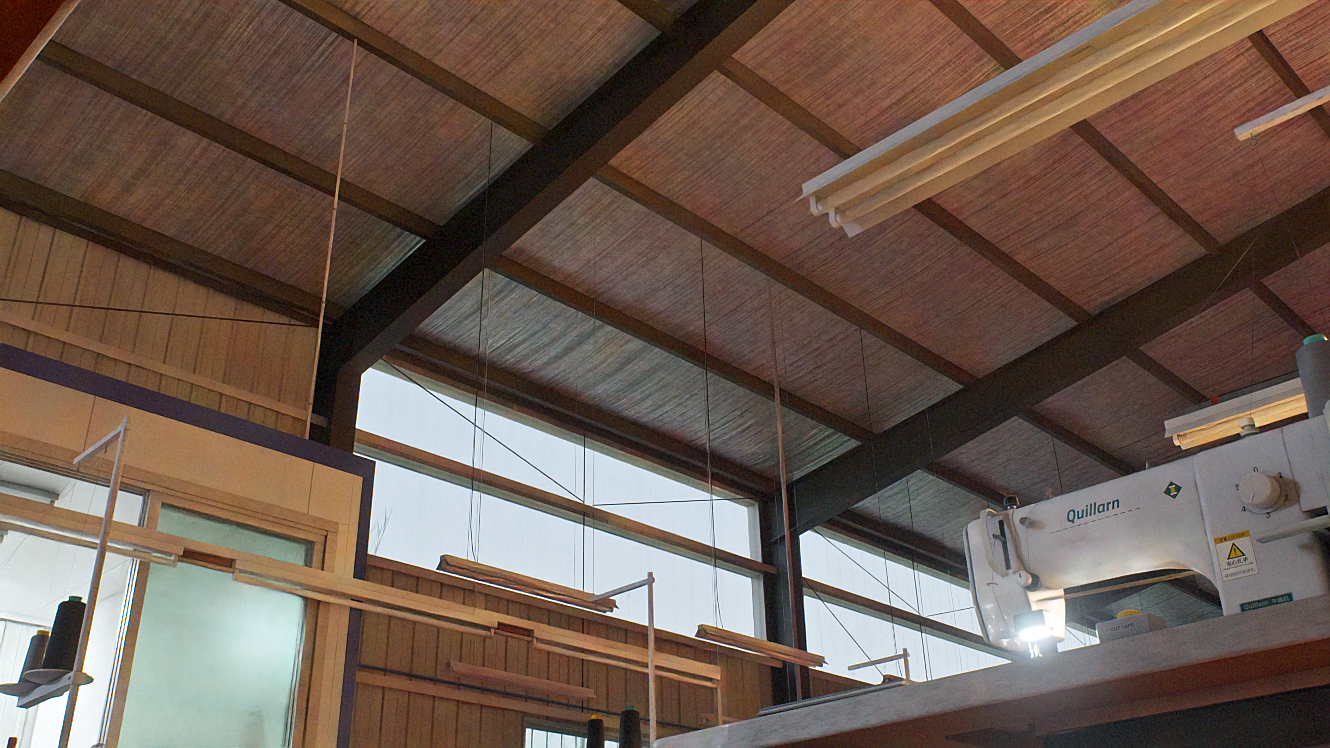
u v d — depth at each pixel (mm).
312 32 7432
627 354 10707
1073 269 10451
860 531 14099
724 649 11706
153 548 4375
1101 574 1519
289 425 9203
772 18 7127
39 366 4582
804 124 8411
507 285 9691
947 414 11802
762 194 9137
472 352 10399
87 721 6676
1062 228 9940
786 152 8812
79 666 2447
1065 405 12440
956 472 13391
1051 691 1298
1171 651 1218
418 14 7405
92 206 8403
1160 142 9232
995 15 7993
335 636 5089
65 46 7280
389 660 9107
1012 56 8235
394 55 7498
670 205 9065
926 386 11783
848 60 8139
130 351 8486
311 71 7667
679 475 12318
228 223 8691
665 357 10828
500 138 8344
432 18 7440
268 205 8589
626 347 10624
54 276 8278
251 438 5122
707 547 12046
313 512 5218
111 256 8631
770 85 8235
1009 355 11482
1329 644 1146
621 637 10923
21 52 414
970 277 10360
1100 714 1374
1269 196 9924
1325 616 1128
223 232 8762
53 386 4598
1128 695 1321
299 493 5201
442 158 8406
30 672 2460
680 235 9437
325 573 4846
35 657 2613
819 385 11527
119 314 8523
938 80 8393
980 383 11625
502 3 7408
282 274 9259
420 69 7622
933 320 10834
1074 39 2180
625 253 9508
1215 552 1360
